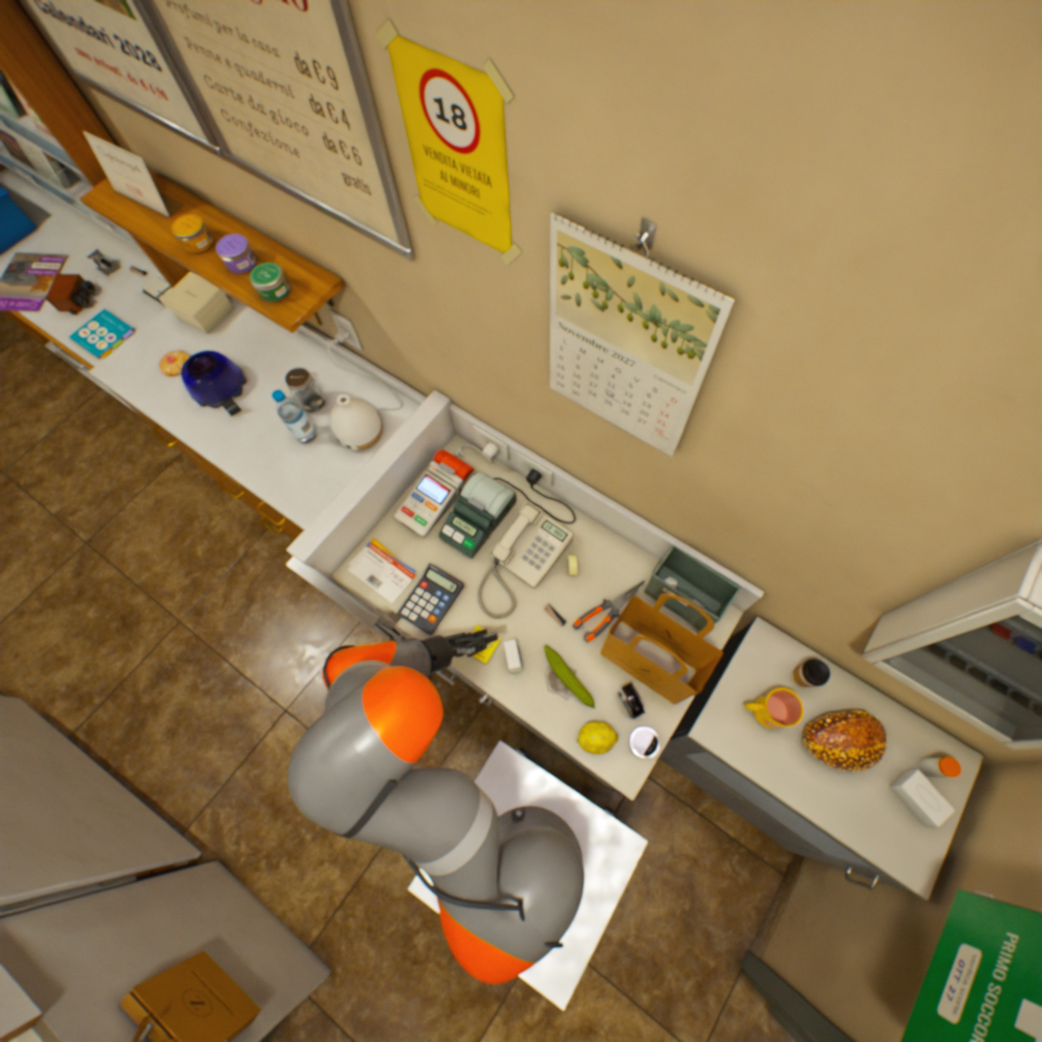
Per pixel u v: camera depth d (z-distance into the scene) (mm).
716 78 598
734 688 1480
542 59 694
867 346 736
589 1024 1898
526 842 957
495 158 855
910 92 515
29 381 2963
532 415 1426
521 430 1530
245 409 1784
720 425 1029
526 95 744
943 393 724
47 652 2416
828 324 744
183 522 2635
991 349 647
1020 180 517
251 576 2527
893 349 718
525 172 844
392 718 747
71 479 2735
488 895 855
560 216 870
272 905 2047
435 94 829
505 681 1489
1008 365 650
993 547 873
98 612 2478
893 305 674
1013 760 1347
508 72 734
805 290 726
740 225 709
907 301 661
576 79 688
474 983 1947
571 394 1210
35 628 2457
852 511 1000
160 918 1619
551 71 699
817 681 1377
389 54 823
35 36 1375
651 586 1503
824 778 1394
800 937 1741
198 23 1006
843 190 610
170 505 2670
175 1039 1242
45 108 1458
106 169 1537
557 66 690
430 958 1977
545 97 731
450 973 1959
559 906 900
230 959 1665
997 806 1325
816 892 1807
